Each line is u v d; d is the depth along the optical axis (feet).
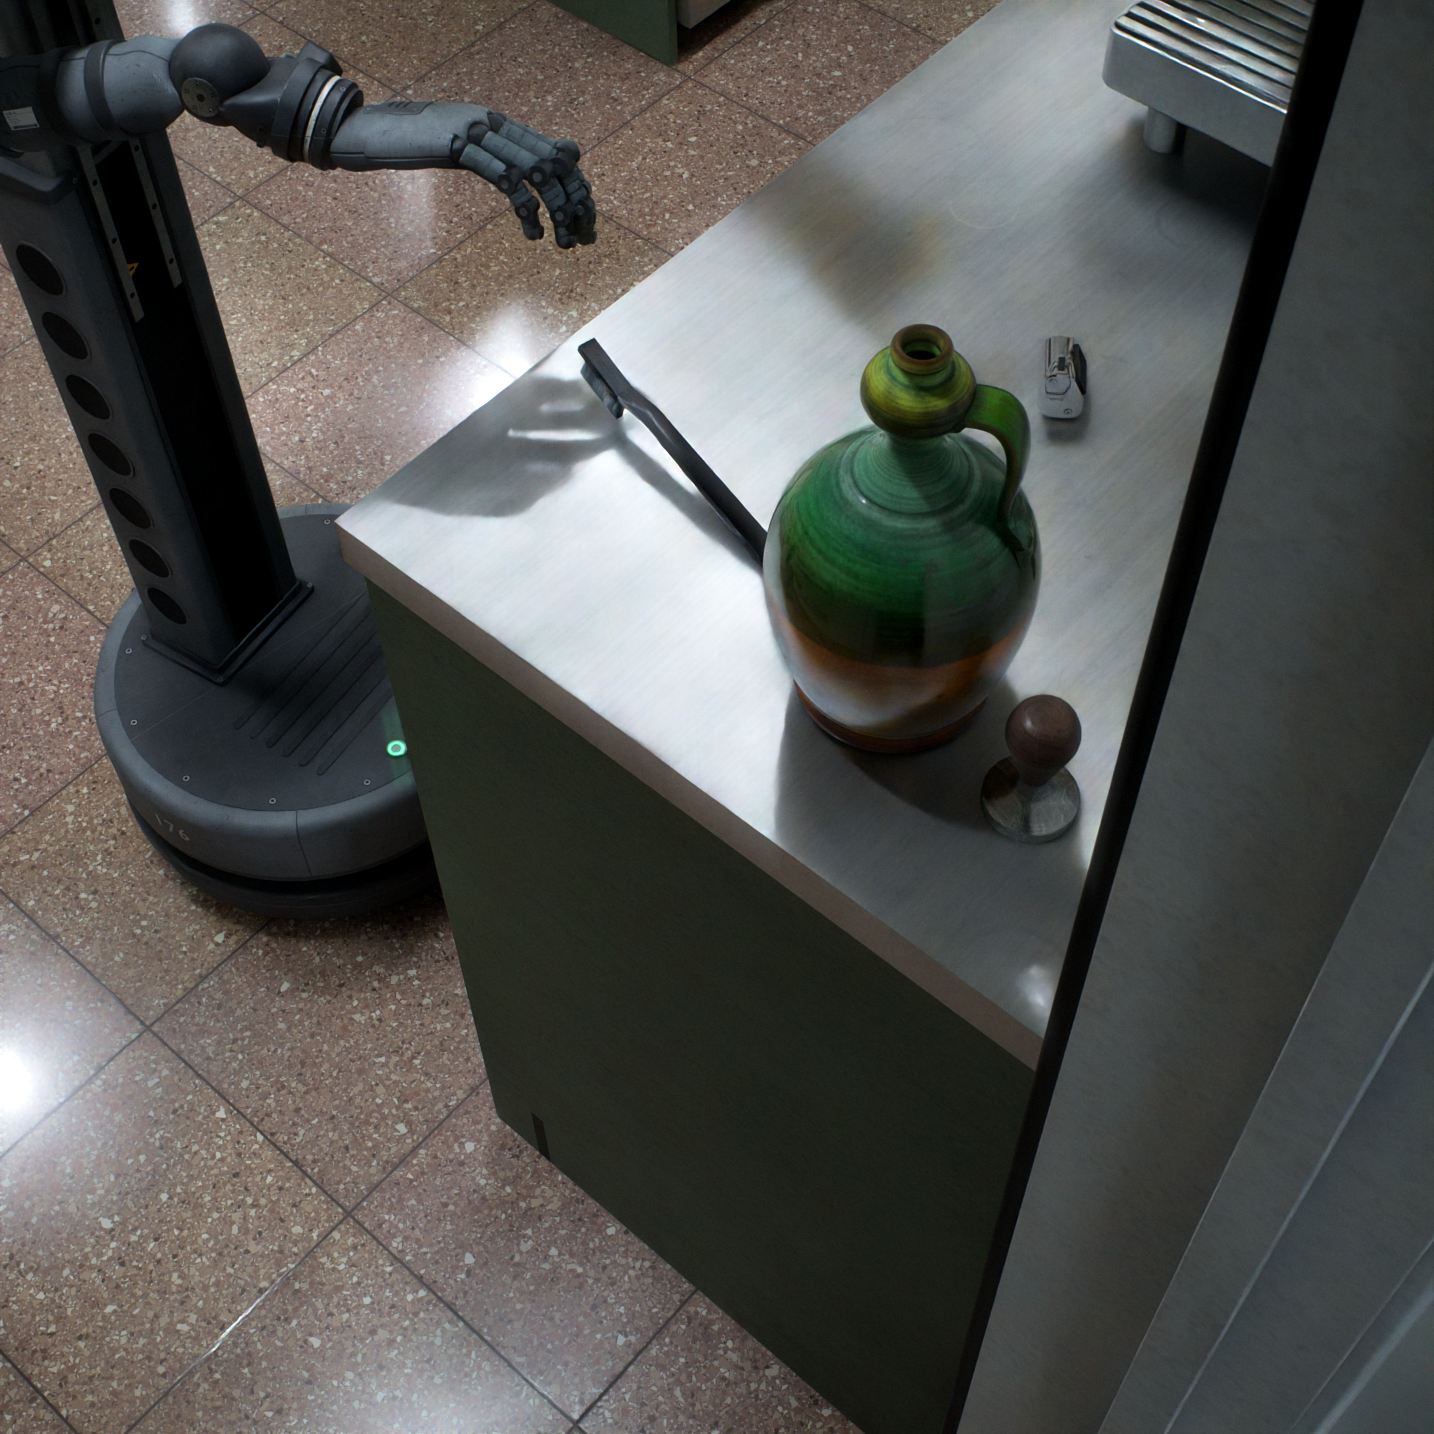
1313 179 1.456
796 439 4.435
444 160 4.081
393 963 7.036
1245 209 4.858
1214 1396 2.992
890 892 3.754
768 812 3.862
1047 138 5.025
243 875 6.781
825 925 3.903
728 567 4.223
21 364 8.810
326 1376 6.194
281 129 4.133
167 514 6.218
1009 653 3.696
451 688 4.469
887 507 3.489
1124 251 4.777
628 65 9.981
